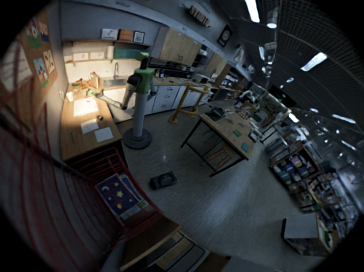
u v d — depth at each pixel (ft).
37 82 0.653
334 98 3.468
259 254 2.145
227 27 5.260
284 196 6.261
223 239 2.968
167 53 4.783
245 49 9.792
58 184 0.841
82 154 1.676
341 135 5.510
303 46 2.497
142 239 1.314
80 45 2.018
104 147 2.124
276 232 3.323
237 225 3.684
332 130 7.822
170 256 1.412
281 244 2.494
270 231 3.407
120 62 4.247
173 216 3.507
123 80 5.024
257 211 4.588
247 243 2.790
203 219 3.710
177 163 5.691
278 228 3.584
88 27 1.583
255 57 11.333
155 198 3.903
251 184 6.251
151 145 5.921
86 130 2.025
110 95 4.043
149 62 5.475
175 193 4.397
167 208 3.722
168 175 4.042
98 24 1.736
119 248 0.947
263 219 4.142
